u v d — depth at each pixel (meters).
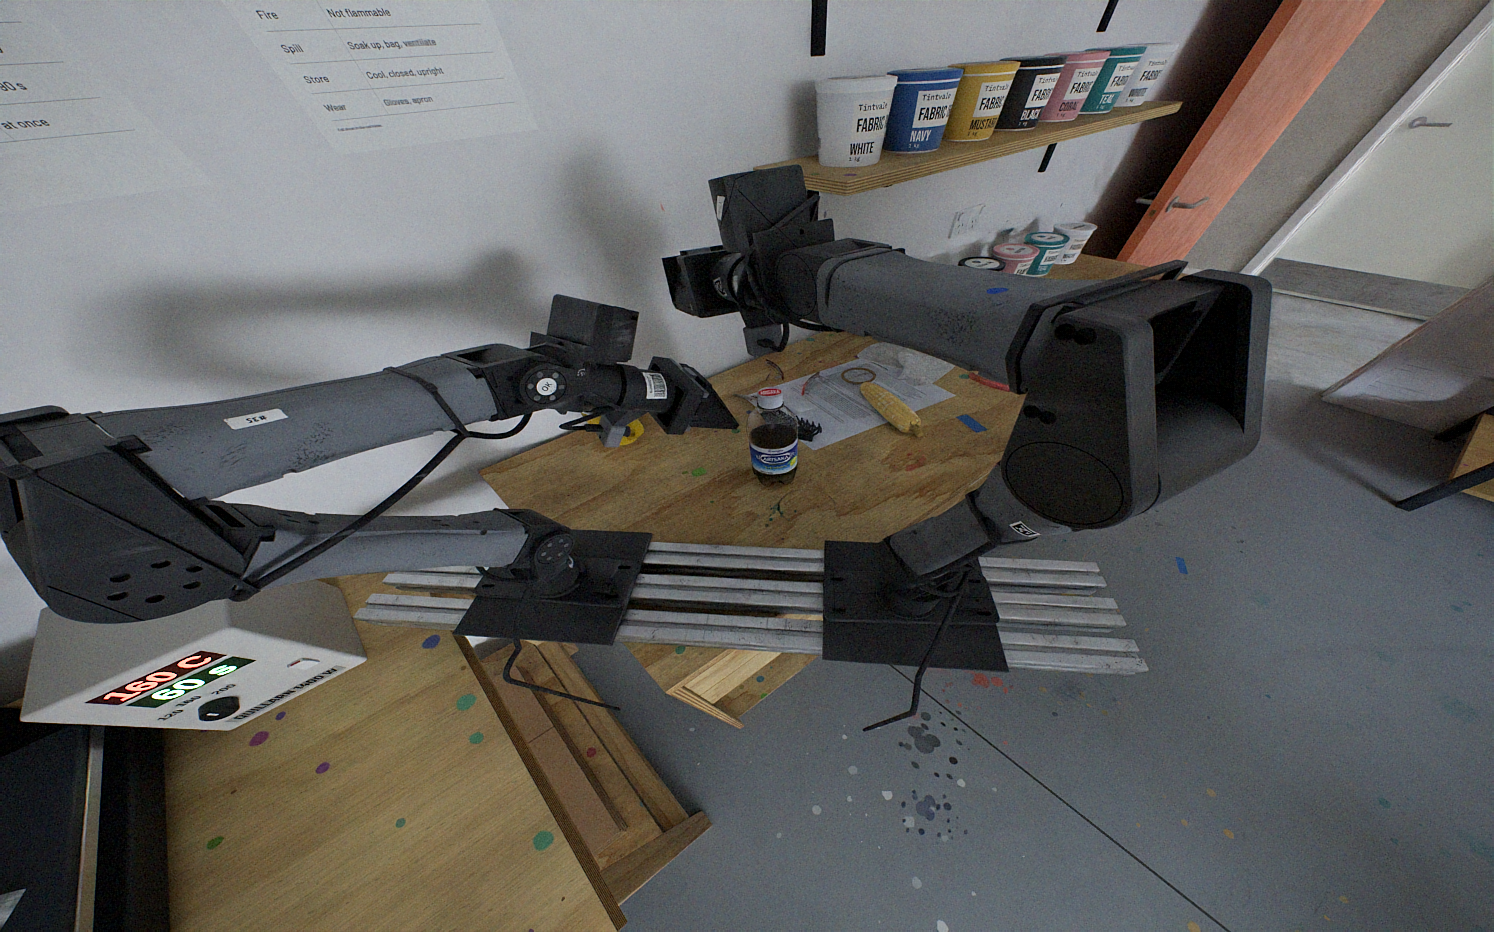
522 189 0.567
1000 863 0.998
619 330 0.411
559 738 0.985
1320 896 0.939
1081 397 0.176
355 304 0.547
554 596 0.543
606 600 0.540
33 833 0.402
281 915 0.443
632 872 0.576
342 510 0.716
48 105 0.351
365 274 0.534
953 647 0.490
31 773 0.437
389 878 0.459
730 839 1.048
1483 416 1.745
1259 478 1.781
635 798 0.948
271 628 0.520
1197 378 0.210
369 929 0.433
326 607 0.641
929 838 1.034
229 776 0.532
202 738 0.563
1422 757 1.104
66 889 0.374
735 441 0.822
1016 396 0.883
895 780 1.117
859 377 0.954
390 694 0.592
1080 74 0.851
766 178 0.325
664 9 0.529
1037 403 0.194
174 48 0.366
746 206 0.330
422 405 0.310
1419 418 1.933
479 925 0.431
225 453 0.241
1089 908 0.942
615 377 0.441
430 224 0.538
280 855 0.476
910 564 0.406
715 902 0.973
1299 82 1.416
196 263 0.451
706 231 0.757
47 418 0.223
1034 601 0.530
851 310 0.288
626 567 0.581
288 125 0.426
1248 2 1.258
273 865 0.471
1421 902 0.927
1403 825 1.014
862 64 0.718
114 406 0.485
